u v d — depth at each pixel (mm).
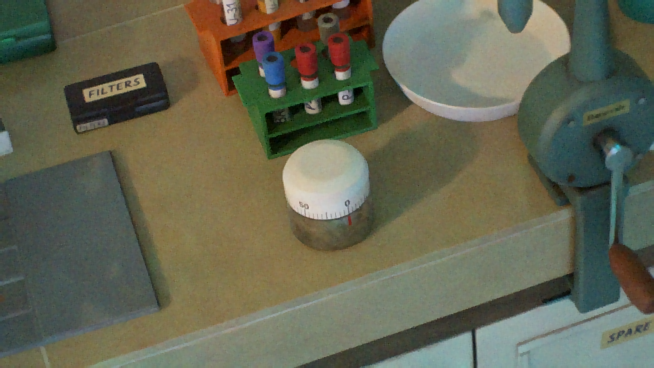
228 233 1234
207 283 1201
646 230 1268
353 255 1206
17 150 1322
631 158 1141
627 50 1334
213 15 1318
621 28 1353
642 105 1144
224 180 1274
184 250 1226
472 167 1257
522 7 1061
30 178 1288
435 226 1218
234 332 1184
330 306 1201
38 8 1394
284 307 1184
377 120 1304
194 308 1185
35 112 1352
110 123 1329
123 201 1260
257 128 1290
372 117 1287
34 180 1286
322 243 1204
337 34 1250
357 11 1353
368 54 1281
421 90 1319
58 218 1254
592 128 1142
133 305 1184
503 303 1350
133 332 1175
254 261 1212
